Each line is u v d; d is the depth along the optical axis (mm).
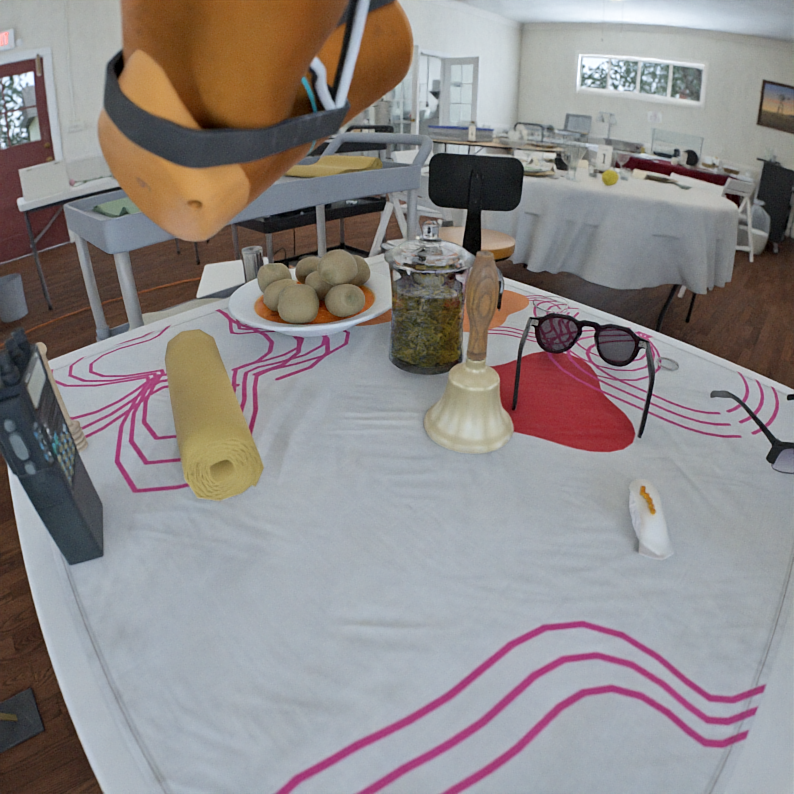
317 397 468
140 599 264
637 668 229
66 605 251
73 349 2171
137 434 409
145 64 156
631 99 6959
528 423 435
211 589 276
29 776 597
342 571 295
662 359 547
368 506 345
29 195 2266
